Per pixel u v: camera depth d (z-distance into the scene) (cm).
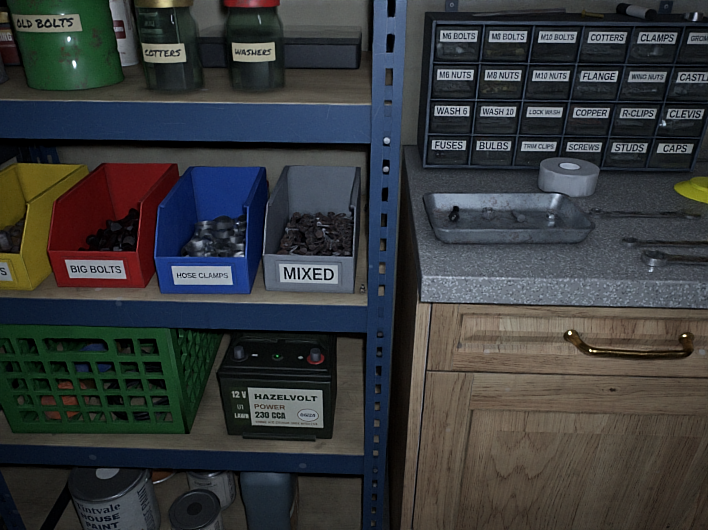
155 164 103.1
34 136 73.1
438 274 70.6
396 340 127.1
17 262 85.1
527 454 90.6
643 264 73.1
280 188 96.8
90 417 107.8
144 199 87.9
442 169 105.3
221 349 126.6
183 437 103.5
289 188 104.5
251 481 111.7
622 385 82.8
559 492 94.7
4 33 89.0
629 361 80.6
